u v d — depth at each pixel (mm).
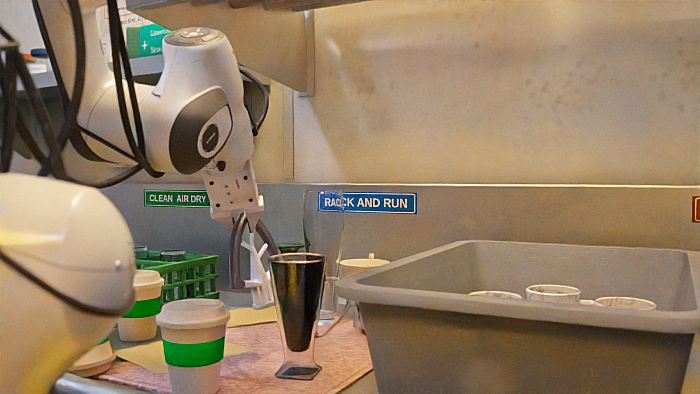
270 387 805
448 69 1230
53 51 621
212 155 694
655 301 941
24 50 1883
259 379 836
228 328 1112
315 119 1384
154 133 649
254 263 932
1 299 296
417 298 614
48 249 303
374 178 1319
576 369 573
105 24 1700
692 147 1027
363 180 1332
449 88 1231
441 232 1225
